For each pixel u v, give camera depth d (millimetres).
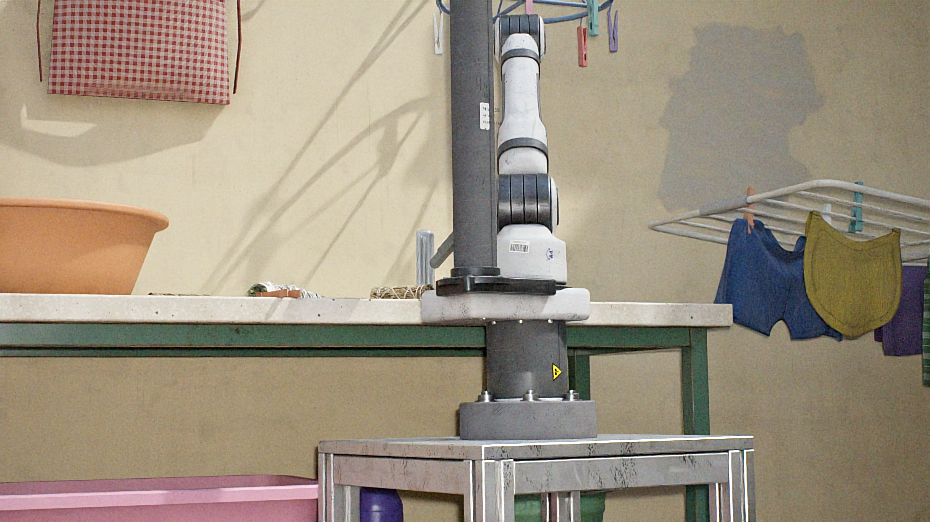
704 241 2779
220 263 2417
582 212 2685
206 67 2396
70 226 1907
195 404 2378
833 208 2902
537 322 1739
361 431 2481
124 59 2334
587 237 2684
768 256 2476
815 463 2825
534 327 1738
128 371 2342
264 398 2422
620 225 2713
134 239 2000
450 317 1718
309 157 2495
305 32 2515
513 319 1731
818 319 2516
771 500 2778
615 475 1599
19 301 1809
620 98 2741
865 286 2344
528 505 2202
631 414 2682
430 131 2586
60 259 1912
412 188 2562
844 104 2939
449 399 2548
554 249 1758
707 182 2794
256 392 2418
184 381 2375
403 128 2567
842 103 2937
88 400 2313
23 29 2333
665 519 2687
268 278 2446
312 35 2519
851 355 2883
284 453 2426
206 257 2409
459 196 1697
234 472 2391
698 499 2183
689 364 2208
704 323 2183
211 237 2416
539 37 1965
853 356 2884
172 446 2356
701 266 2771
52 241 1900
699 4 2830
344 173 2516
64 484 2211
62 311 1828
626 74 2751
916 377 2939
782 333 2826
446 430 2540
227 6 2466
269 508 1992
